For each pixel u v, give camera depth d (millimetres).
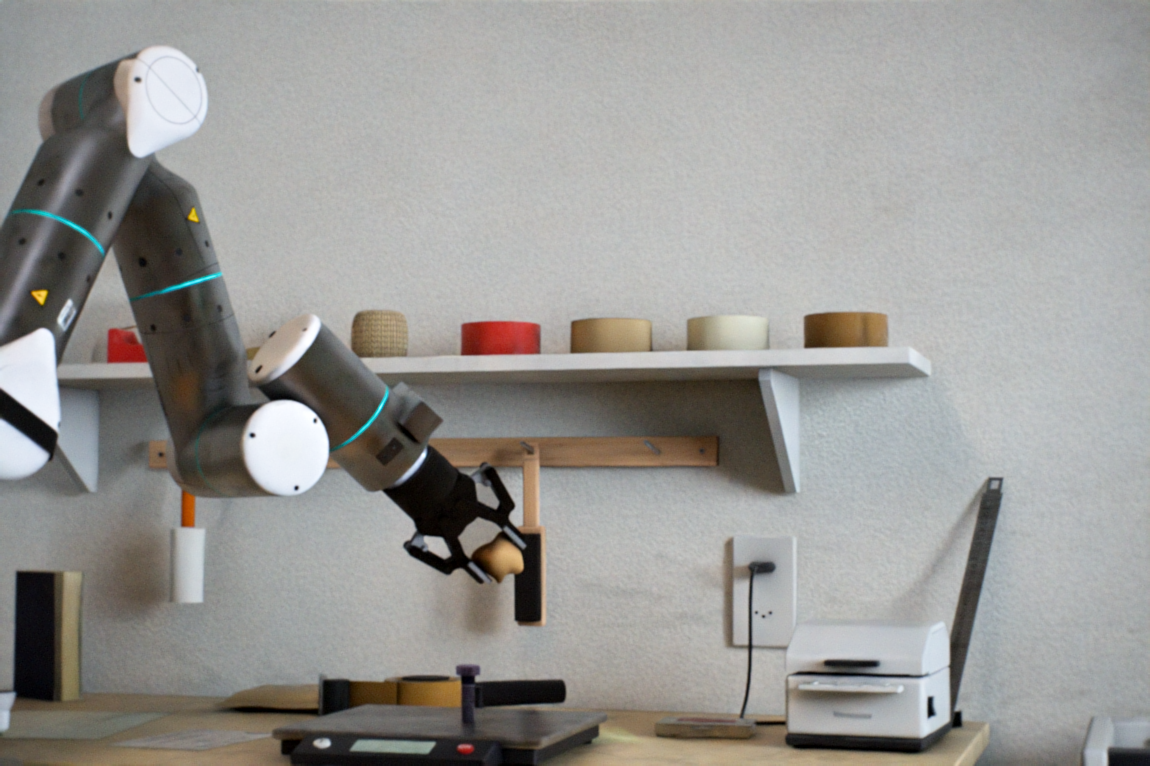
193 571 2713
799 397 2552
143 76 1956
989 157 2503
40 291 1846
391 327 2563
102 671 2815
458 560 2168
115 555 2821
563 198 2663
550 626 2628
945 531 2487
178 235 2048
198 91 2007
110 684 2810
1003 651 2456
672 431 2597
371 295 2734
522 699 2476
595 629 2609
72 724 2375
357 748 1975
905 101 2538
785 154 2579
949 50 2526
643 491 2603
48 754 2089
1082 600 2433
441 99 2724
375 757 1956
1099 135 2465
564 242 2658
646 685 2584
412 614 2685
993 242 2494
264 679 2741
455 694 2375
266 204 2790
